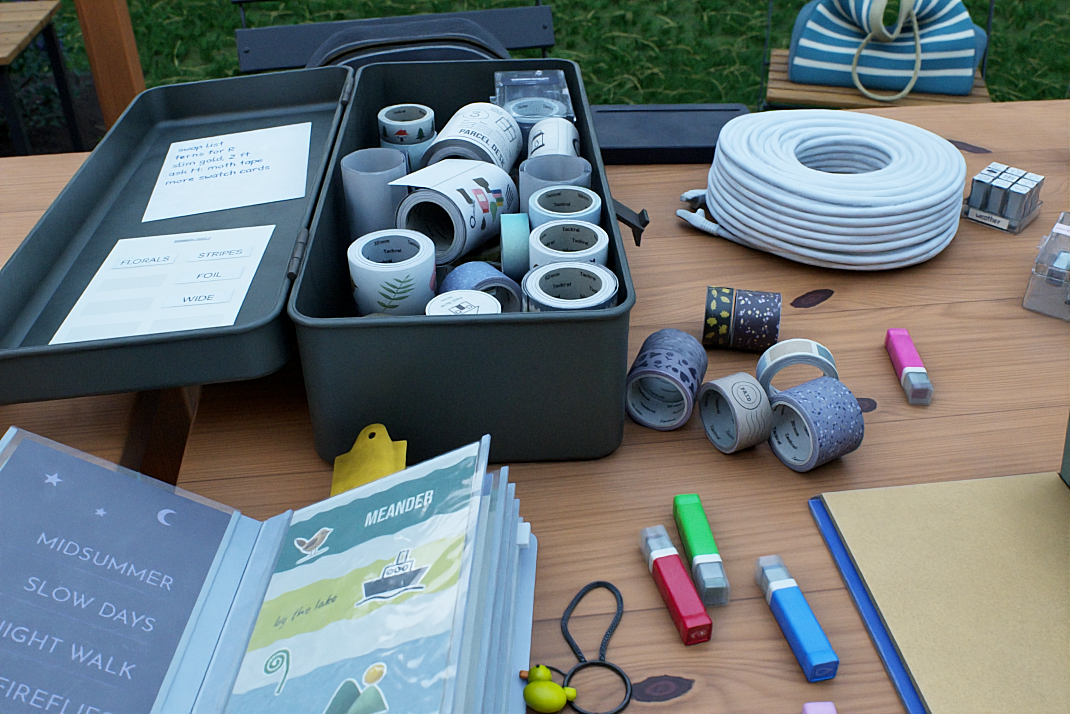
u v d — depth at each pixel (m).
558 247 0.528
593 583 0.434
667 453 0.507
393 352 0.457
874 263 0.635
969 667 0.390
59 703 0.355
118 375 0.458
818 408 0.475
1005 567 0.433
